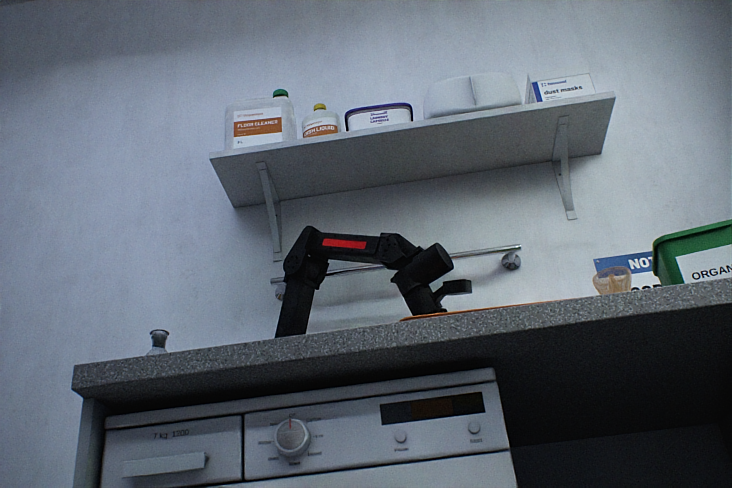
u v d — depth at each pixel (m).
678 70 2.004
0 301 1.909
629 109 1.958
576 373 1.174
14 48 2.422
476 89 1.777
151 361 1.058
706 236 1.171
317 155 1.800
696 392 1.315
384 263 1.483
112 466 1.053
